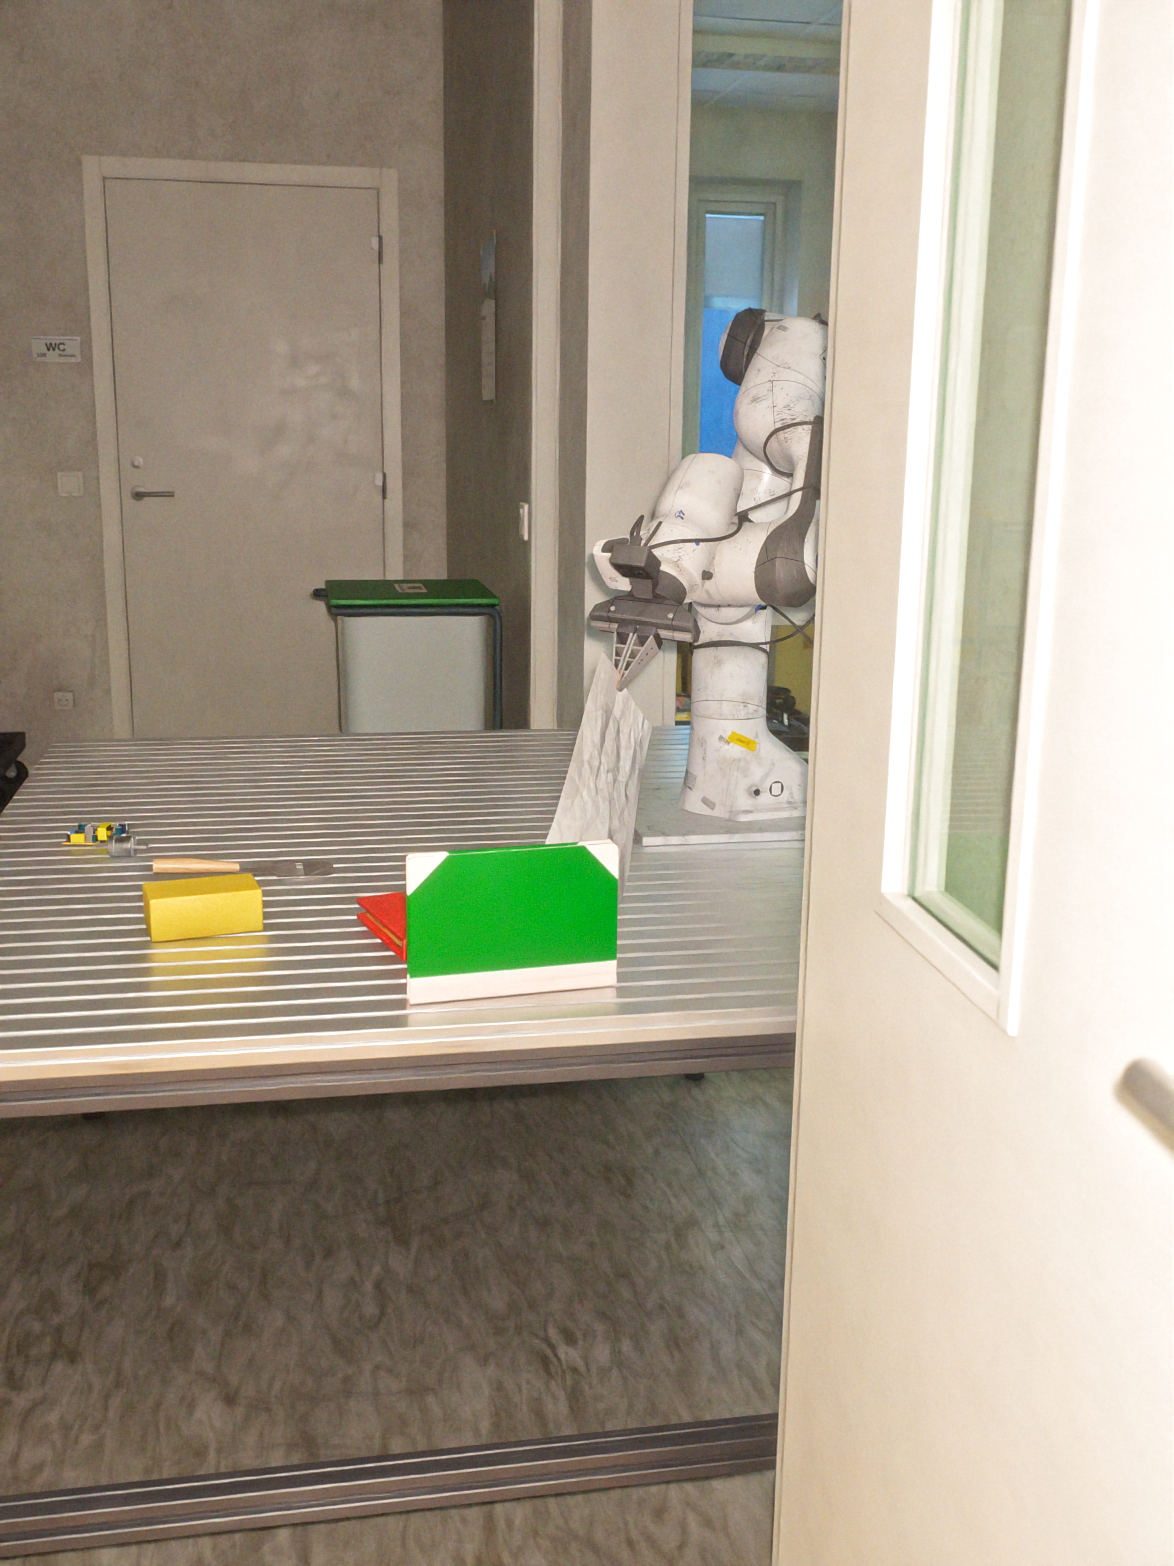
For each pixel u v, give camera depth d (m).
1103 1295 0.819
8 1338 2.233
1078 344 0.824
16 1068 1.436
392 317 5.473
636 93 2.816
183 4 5.143
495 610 3.690
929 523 1.087
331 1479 1.612
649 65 2.809
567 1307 2.330
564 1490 1.657
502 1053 1.532
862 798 1.189
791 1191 1.557
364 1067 1.509
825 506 1.399
